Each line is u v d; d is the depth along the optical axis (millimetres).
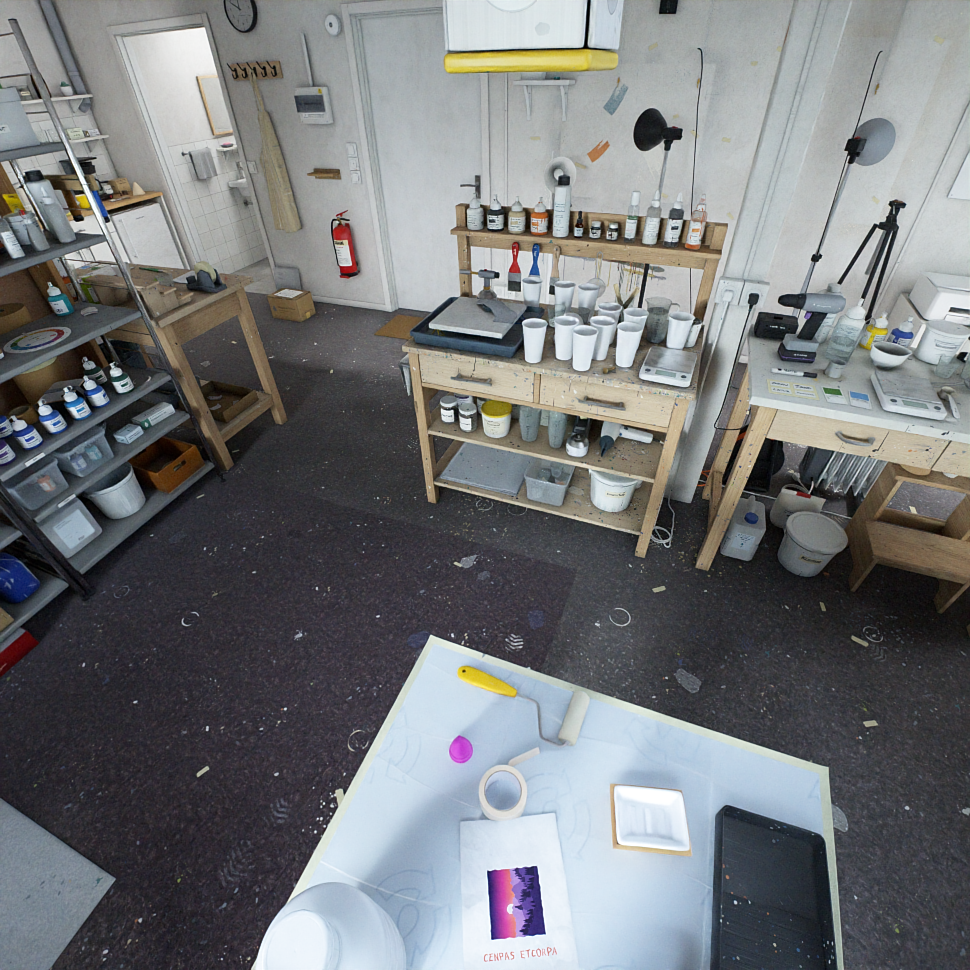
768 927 699
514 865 777
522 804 811
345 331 4082
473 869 774
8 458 1719
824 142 2636
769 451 2385
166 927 1254
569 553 2224
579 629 1930
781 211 1583
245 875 1345
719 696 1712
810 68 1344
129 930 1247
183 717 1687
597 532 2318
